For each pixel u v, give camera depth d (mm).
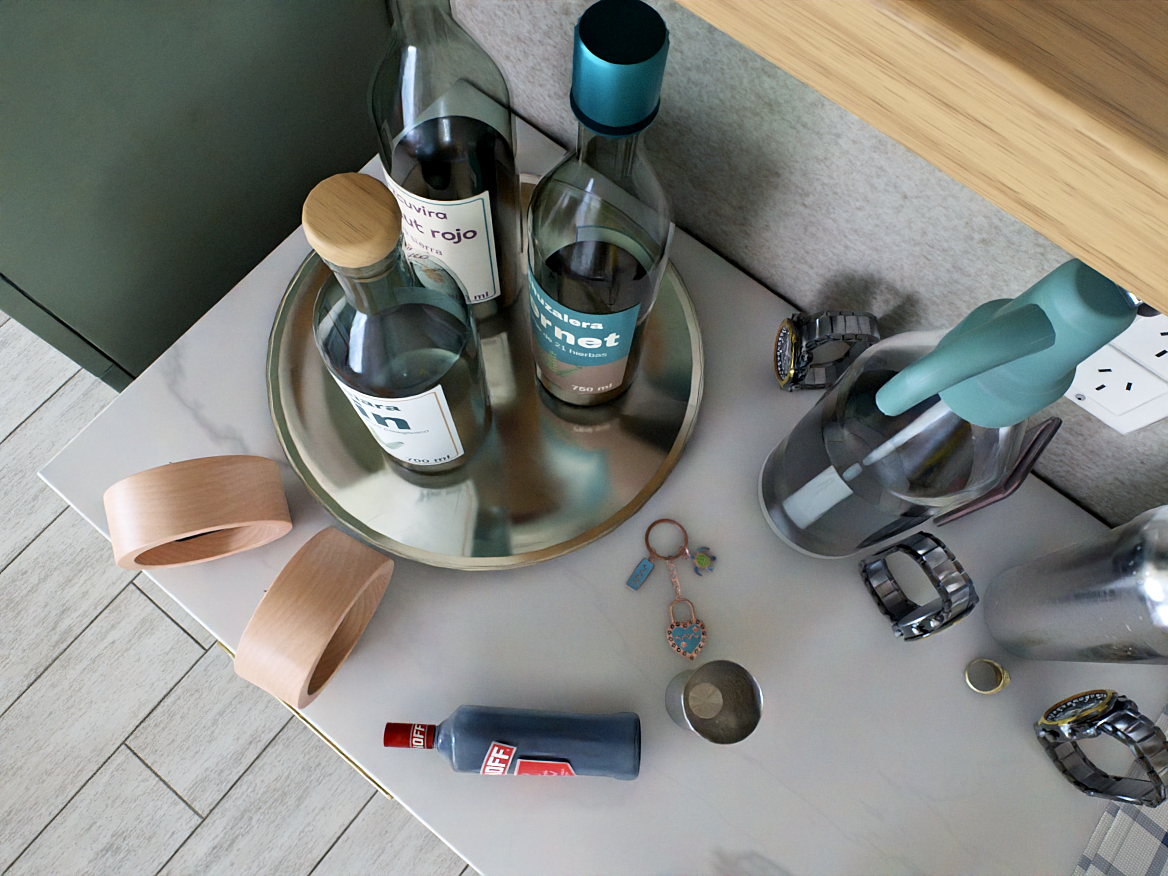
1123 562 378
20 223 483
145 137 519
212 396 542
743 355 569
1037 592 455
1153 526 372
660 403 549
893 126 159
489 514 521
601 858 465
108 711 1357
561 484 531
